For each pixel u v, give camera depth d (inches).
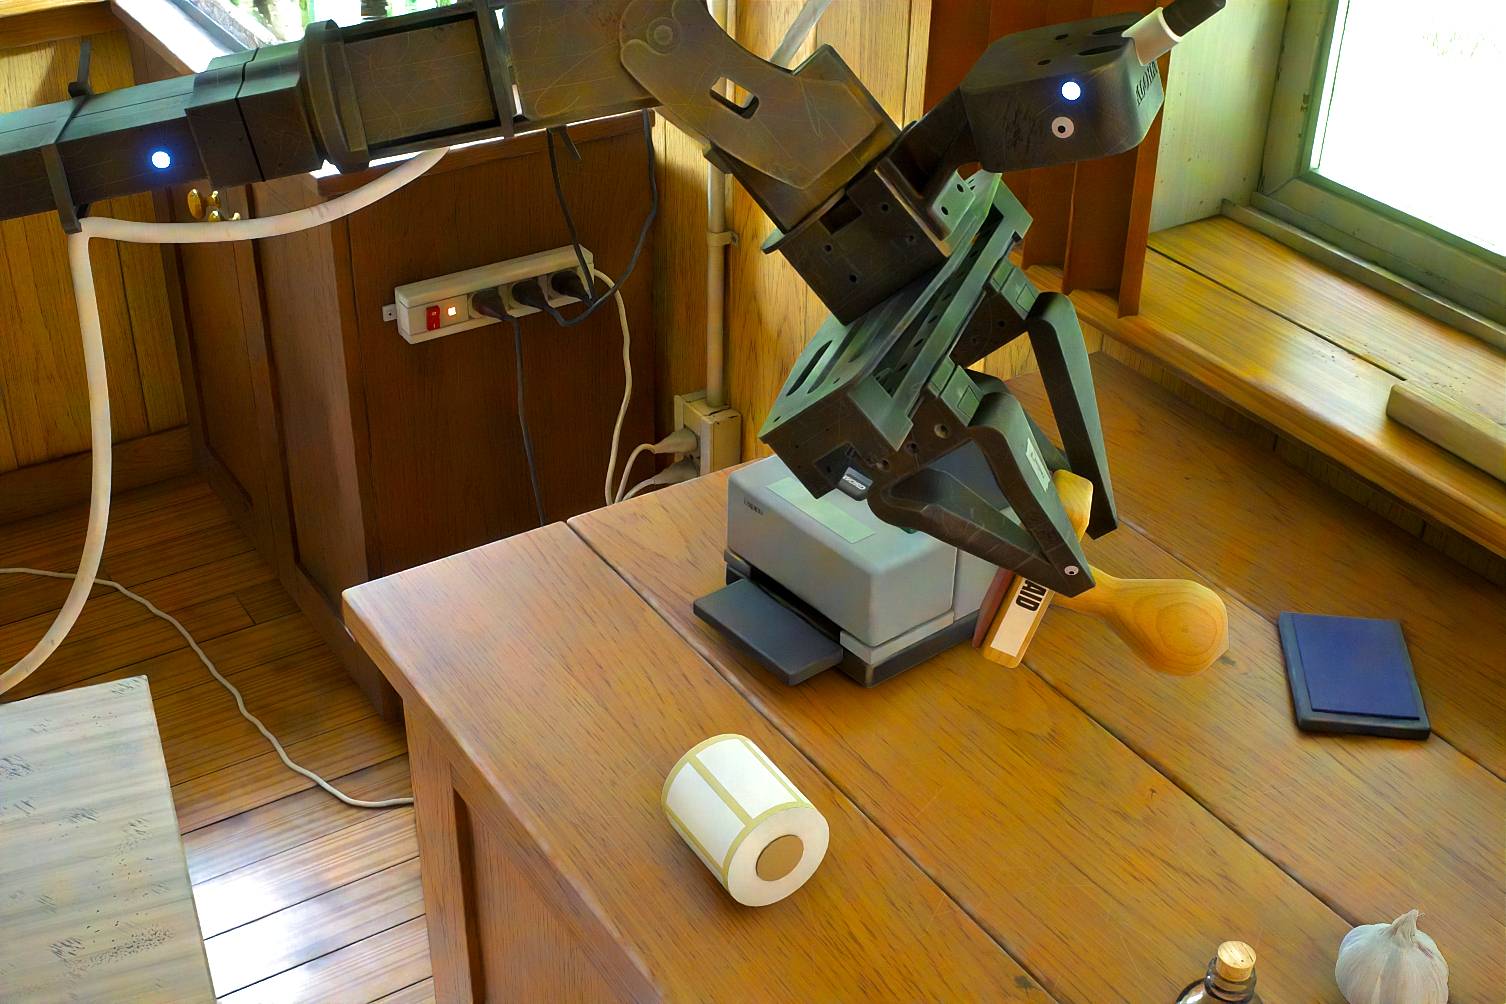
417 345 73.77
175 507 100.67
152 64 84.78
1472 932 34.89
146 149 21.00
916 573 39.96
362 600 43.50
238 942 73.31
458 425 76.69
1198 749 39.44
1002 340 23.25
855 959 34.08
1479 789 38.46
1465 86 267.06
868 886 35.73
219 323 88.40
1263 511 47.70
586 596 43.84
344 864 77.27
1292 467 49.63
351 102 21.03
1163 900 35.53
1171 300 50.97
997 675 41.54
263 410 84.69
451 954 48.24
